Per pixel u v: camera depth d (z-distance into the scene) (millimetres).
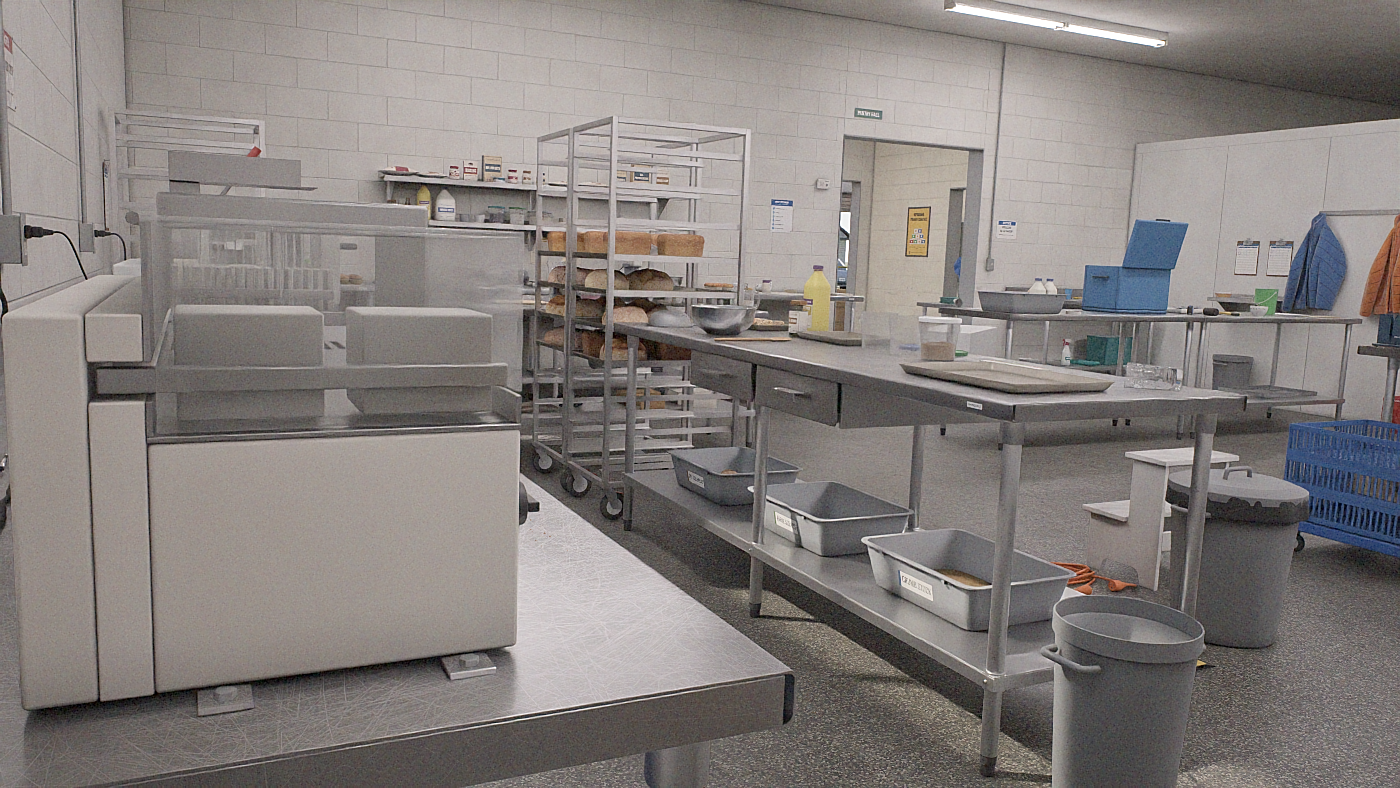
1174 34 9303
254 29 7115
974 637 2638
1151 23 8926
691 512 3831
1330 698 2967
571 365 4956
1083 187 10586
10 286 2373
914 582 2845
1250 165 9651
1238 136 9756
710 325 3867
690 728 716
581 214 8305
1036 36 9597
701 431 4778
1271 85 11595
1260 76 11099
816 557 3293
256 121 5030
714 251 8863
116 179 4810
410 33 7559
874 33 9266
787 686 759
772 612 3508
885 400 2981
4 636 754
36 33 2884
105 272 4931
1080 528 4809
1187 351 7410
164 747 600
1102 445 7118
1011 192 10187
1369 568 4326
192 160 1864
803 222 9207
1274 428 8232
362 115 7491
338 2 7322
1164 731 2123
